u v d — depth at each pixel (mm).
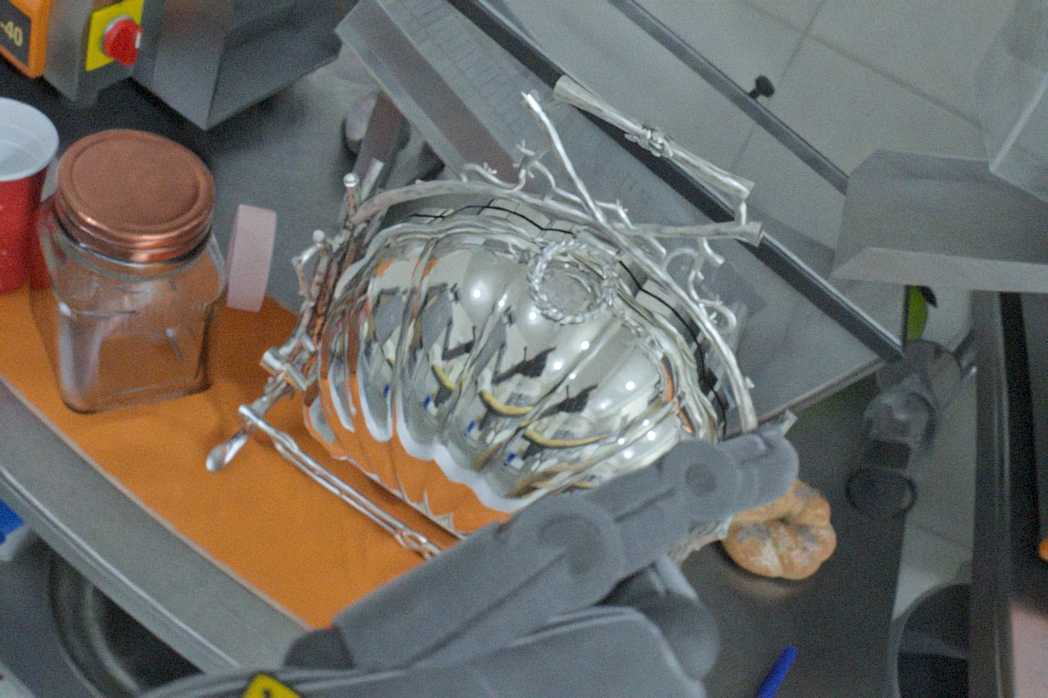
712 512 154
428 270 384
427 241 404
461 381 356
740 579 483
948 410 895
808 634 449
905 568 968
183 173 455
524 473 345
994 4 782
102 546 373
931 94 829
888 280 499
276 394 465
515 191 392
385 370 374
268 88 742
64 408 438
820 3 855
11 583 731
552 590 130
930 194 597
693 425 360
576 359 350
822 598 479
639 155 536
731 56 906
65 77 632
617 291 370
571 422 341
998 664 362
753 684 408
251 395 504
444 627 117
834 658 434
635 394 347
